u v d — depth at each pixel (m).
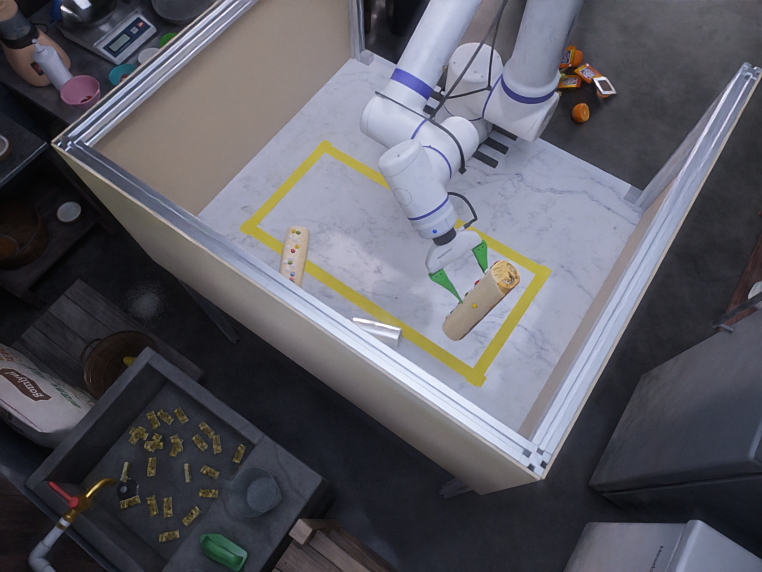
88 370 2.087
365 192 1.759
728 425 1.354
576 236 1.684
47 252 2.432
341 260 1.656
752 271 2.384
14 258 2.286
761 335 1.472
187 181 1.596
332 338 0.962
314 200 1.748
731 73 3.079
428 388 0.931
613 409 2.293
